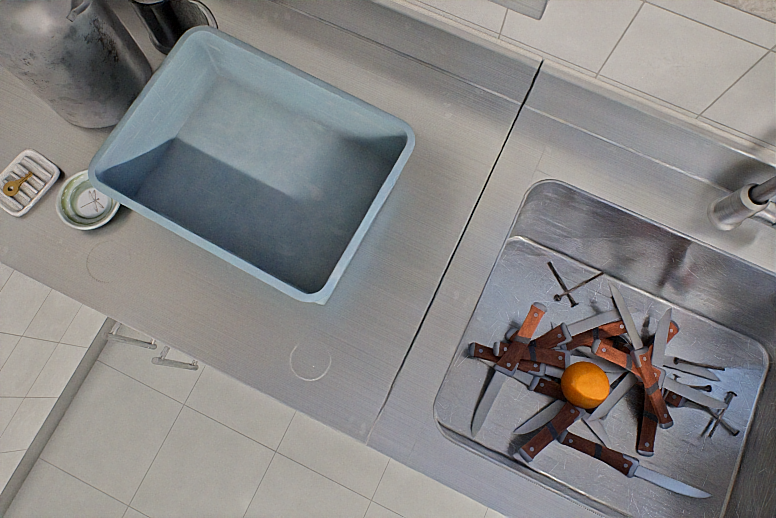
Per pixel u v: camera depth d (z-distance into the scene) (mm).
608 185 879
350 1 869
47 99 814
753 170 808
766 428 997
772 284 869
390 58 933
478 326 1083
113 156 780
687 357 1070
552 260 1117
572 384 954
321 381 803
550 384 1031
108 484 1570
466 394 1052
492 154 891
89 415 1616
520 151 892
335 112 829
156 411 1619
